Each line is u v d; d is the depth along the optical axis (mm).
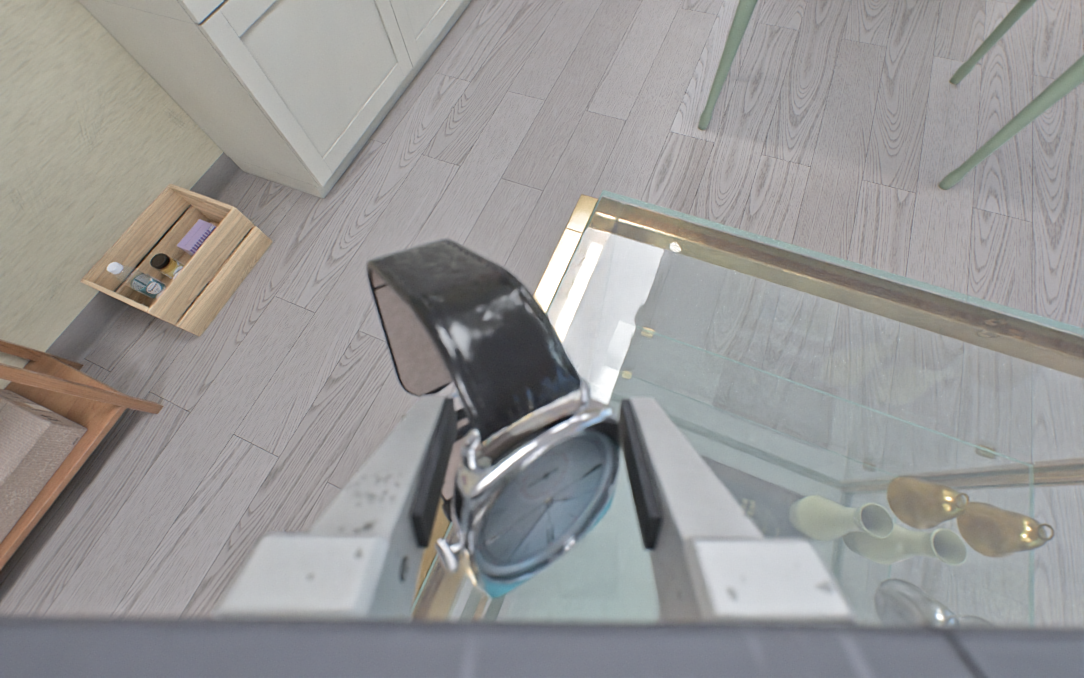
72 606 1157
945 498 414
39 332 1327
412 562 71
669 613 62
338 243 1575
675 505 66
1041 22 1798
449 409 92
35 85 1141
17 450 1109
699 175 1595
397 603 61
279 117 1320
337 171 1676
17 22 1076
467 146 1724
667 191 1576
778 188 1550
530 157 1680
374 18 1536
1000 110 1628
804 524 587
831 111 1678
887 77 1730
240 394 1367
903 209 1484
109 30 1225
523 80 1854
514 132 1738
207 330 1466
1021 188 1488
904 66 1748
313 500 1226
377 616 53
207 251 1377
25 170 1179
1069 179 1490
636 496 79
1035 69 1698
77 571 1191
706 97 1748
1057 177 1496
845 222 1478
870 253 1425
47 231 1264
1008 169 1522
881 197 1508
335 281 1511
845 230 1465
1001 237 1419
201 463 1288
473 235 1552
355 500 66
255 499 1237
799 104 1702
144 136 1403
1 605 1169
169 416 1353
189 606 1140
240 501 1238
